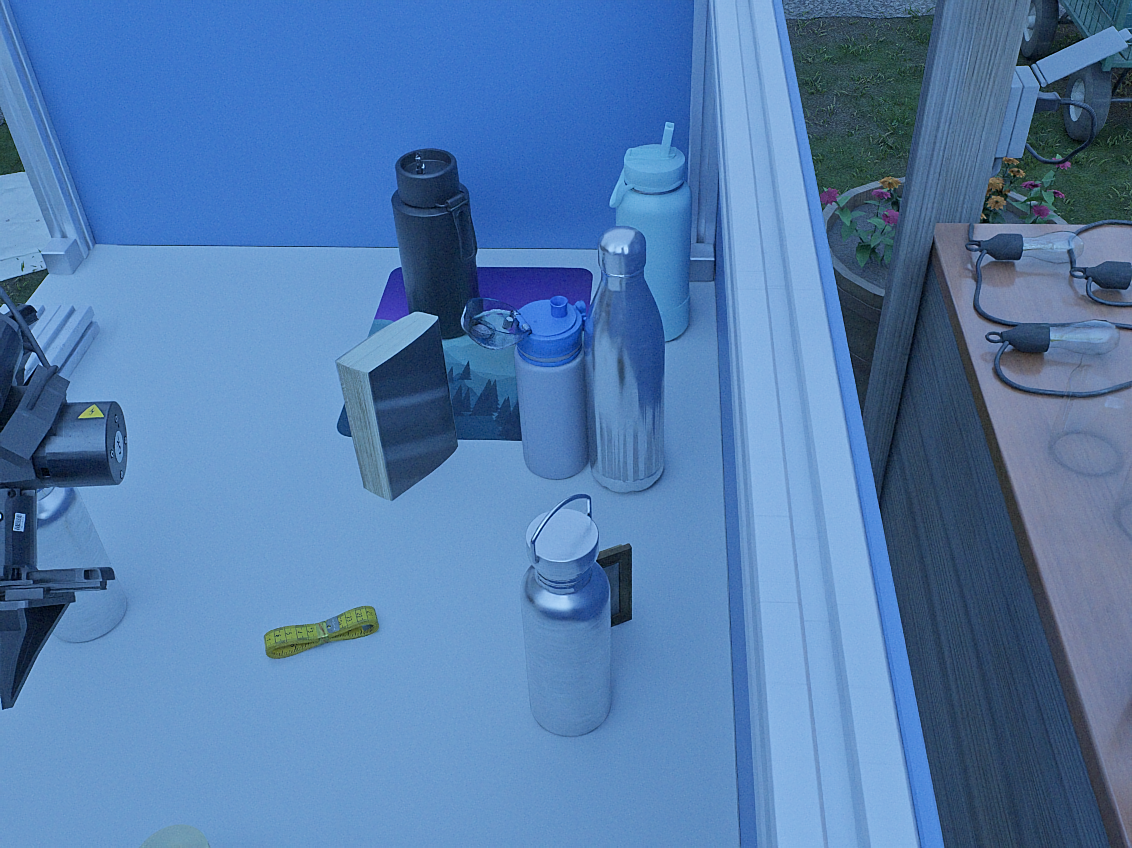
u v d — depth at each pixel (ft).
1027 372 4.370
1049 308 4.688
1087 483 3.893
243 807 3.057
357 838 2.976
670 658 3.385
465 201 4.299
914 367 5.491
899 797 1.021
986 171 5.779
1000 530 4.037
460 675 3.366
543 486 3.976
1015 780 3.799
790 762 1.052
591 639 2.932
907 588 5.521
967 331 4.587
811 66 13.726
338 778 3.115
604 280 3.423
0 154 12.704
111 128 4.947
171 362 4.618
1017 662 3.810
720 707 3.246
